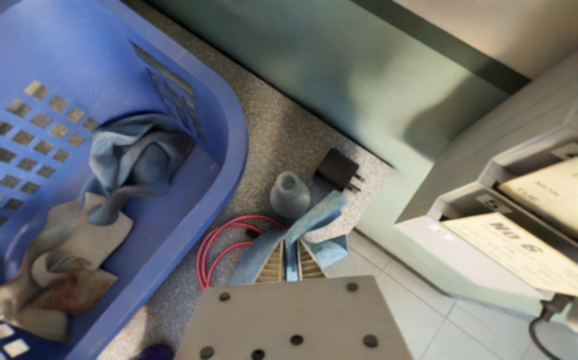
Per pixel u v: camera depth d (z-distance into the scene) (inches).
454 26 10.41
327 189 21.32
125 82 20.56
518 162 8.34
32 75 17.48
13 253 22.04
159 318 20.91
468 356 51.80
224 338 5.97
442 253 13.71
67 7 15.92
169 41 14.48
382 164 22.53
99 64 19.14
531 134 7.52
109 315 12.04
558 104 7.27
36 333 19.84
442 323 53.02
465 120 13.82
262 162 22.90
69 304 19.89
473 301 42.95
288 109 23.70
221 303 7.03
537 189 7.90
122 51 17.95
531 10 8.58
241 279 18.12
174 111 20.78
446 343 52.32
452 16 10.16
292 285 7.46
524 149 7.80
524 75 10.29
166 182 21.65
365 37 13.48
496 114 11.27
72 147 21.74
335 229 21.70
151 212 22.28
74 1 15.60
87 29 17.04
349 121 21.26
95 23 16.60
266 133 23.36
